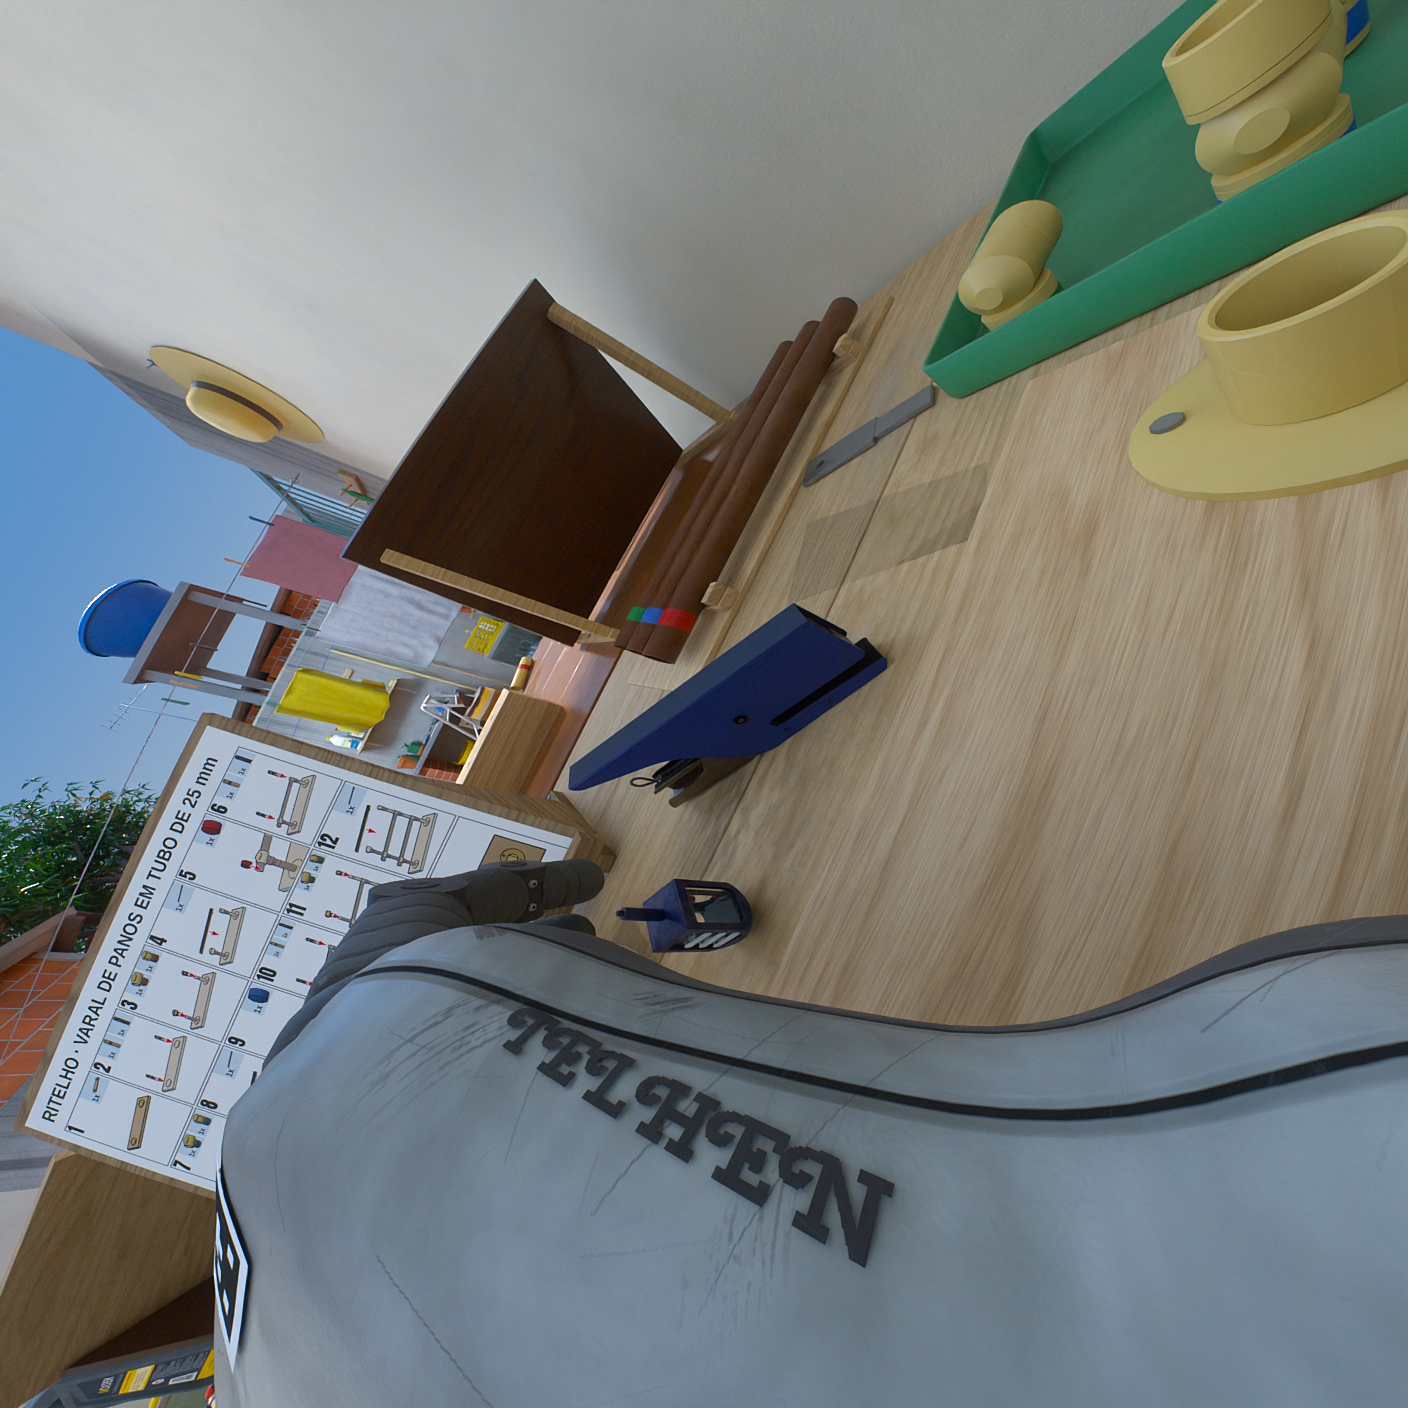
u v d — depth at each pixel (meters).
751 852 0.212
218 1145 0.286
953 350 0.231
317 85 0.329
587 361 0.523
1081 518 0.131
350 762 0.316
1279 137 0.112
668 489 0.709
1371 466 0.080
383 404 0.875
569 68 0.289
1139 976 0.080
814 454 0.344
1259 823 0.077
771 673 0.189
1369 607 0.076
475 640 4.274
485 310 0.561
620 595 0.633
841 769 0.193
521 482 0.518
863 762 0.185
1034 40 0.223
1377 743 0.069
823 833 0.185
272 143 0.387
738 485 0.338
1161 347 0.130
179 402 1.100
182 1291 0.461
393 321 0.621
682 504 0.596
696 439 0.725
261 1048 0.294
